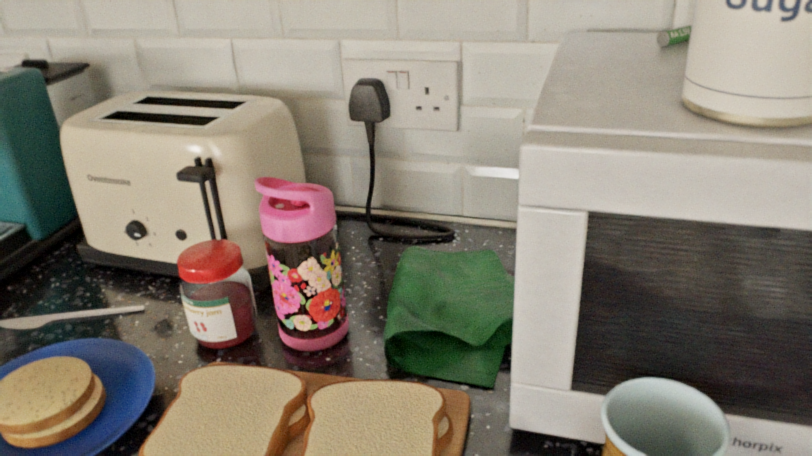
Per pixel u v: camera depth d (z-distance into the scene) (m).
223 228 0.695
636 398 0.451
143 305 0.724
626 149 0.386
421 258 0.747
